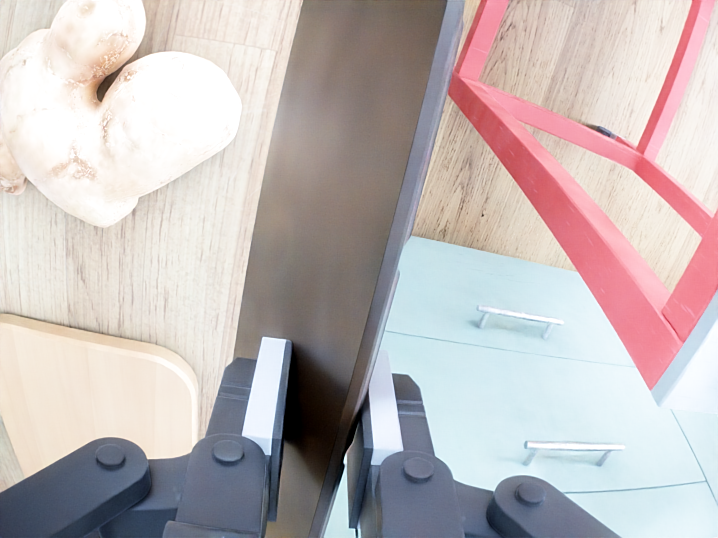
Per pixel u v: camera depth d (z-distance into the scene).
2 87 0.169
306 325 0.115
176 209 0.235
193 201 0.234
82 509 0.065
